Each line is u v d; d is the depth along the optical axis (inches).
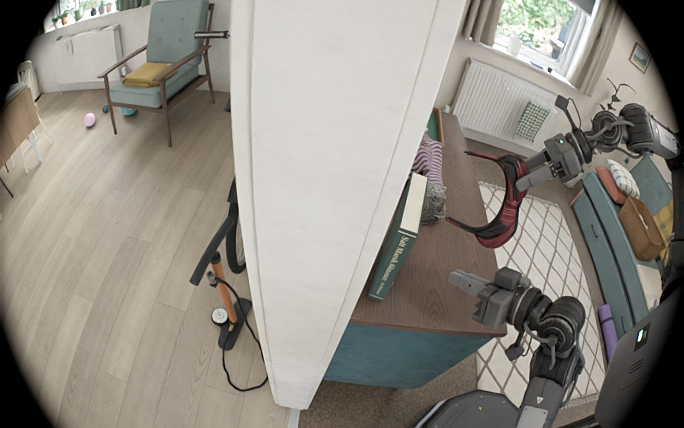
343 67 7.00
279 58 6.95
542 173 18.34
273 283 14.56
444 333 26.50
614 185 70.17
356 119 8.02
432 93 7.36
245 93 7.95
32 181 64.09
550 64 84.19
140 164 75.15
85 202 63.72
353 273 13.51
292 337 19.46
